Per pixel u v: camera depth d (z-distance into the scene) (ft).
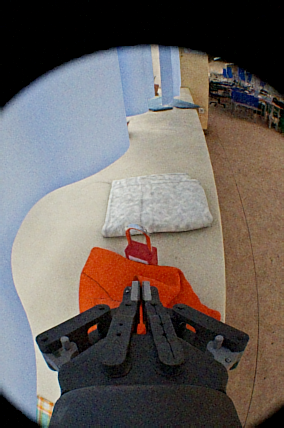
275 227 4.206
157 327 0.322
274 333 2.765
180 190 1.115
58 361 0.261
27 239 1.069
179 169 1.350
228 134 7.917
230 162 6.058
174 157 1.467
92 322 0.360
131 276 0.793
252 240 4.025
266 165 6.079
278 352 2.521
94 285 0.843
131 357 0.271
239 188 5.133
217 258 0.896
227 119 9.926
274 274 3.476
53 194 1.316
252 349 2.686
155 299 0.481
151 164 1.414
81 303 0.796
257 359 2.551
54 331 0.308
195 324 0.359
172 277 0.774
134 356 0.273
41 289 0.859
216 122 9.207
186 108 2.689
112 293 0.804
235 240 4.058
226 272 3.634
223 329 0.327
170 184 1.155
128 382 0.219
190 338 0.396
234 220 4.400
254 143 7.427
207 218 0.939
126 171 1.378
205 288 0.815
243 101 9.111
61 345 0.296
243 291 3.363
